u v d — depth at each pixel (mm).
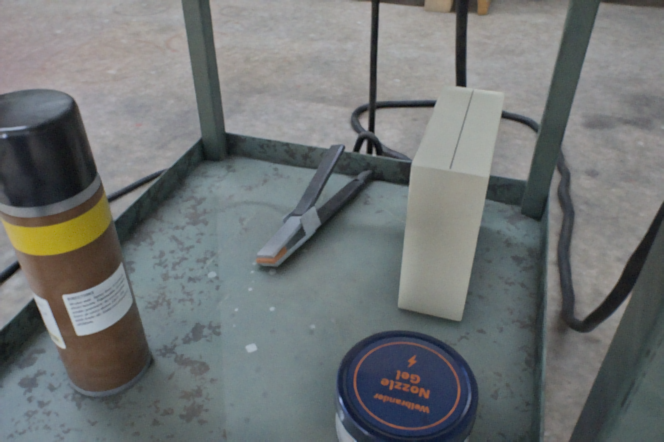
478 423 449
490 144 478
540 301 536
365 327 529
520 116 1139
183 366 493
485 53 1448
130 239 632
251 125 1133
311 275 586
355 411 399
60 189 357
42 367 492
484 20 1657
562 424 599
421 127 1128
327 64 1387
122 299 434
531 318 539
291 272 589
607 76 1333
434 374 425
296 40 1520
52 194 356
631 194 942
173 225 653
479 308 549
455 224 472
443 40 1523
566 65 560
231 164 760
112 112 1177
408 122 1145
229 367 492
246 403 463
